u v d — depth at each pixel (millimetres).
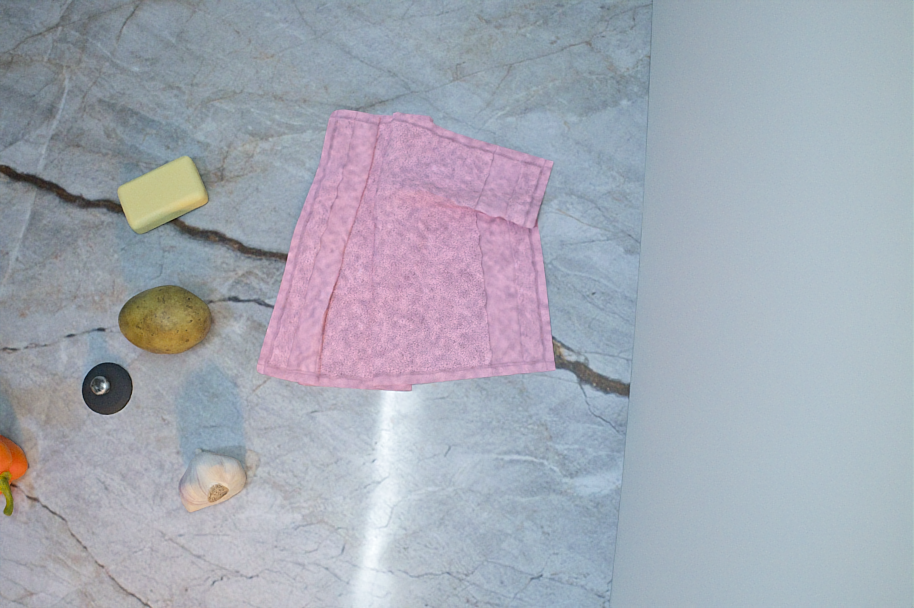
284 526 856
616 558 841
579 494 868
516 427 886
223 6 1015
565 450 880
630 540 789
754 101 568
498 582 845
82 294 918
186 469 870
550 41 1005
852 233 388
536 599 840
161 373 896
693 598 562
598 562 850
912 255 326
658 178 879
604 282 927
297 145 966
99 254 930
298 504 863
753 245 540
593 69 996
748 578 464
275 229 939
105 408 877
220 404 888
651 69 987
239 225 940
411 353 894
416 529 858
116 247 932
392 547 853
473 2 1018
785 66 508
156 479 867
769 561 437
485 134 972
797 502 412
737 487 509
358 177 943
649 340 830
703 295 650
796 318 450
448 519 861
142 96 982
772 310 490
